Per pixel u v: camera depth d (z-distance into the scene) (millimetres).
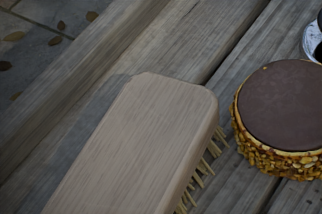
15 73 1620
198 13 497
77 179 351
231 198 392
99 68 449
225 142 410
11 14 1768
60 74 419
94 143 366
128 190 345
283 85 407
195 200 392
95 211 337
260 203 395
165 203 340
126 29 462
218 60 477
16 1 1801
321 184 396
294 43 474
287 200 389
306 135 383
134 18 466
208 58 466
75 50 433
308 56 451
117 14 454
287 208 386
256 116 394
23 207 392
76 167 356
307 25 470
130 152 361
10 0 1798
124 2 462
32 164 412
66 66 424
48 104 412
